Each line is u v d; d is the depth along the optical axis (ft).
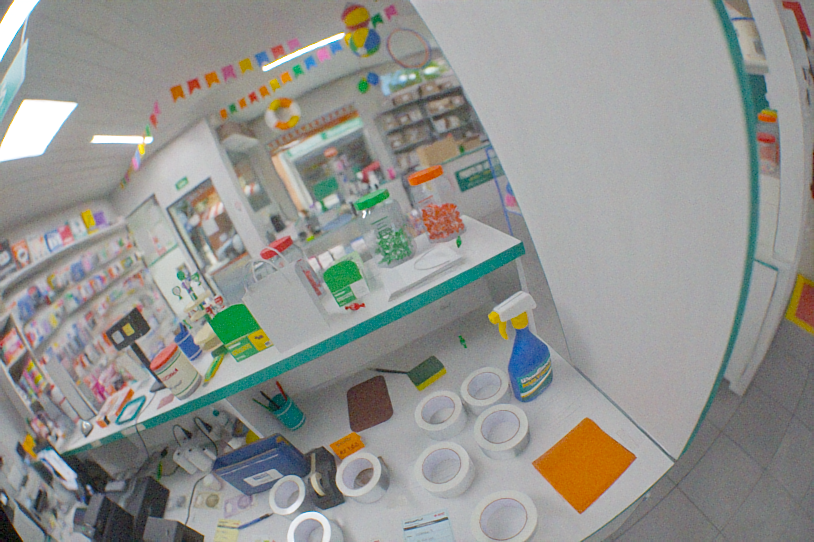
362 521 1.510
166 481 2.045
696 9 0.220
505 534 1.179
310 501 1.664
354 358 3.072
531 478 1.447
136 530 1.051
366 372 2.983
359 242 7.088
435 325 3.202
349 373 3.061
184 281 2.033
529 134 1.043
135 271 9.010
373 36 6.414
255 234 11.842
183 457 2.127
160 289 11.157
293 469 1.905
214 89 7.940
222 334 1.949
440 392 2.202
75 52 1.549
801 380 1.527
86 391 2.074
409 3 8.294
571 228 1.169
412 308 1.995
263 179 15.941
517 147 1.182
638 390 1.240
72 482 1.231
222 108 10.130
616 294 1.088
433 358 2.664
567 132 0.842
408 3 8.270
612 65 0.515
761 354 1.976
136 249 9.832
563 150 0.920
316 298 2.090
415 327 3.143
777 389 1.879
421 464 1.681
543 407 1.877
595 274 1.176
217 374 1.992
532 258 8.579
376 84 13.115
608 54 0.501
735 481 1.489
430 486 1.512
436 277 2.058
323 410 2.662
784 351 2.162
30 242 3.255
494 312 1.685
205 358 2.360
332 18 7.426
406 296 2.011
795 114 0.812
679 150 0.486
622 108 0.579
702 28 0.240
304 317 1.927
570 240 1.230
